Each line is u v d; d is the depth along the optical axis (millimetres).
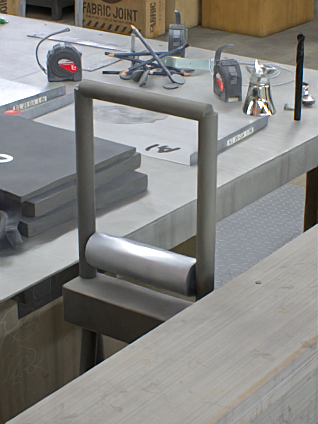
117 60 2268
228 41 6531
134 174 1591
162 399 953
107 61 2261
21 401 1501
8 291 1298
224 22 6747
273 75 2175
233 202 1660
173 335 1059
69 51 2107
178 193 1588
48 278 1422
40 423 917
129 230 1465
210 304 1119
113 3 6632
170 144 1786
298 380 1044
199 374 992
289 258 1221
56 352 1560
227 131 1847
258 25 6603
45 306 1515
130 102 1200
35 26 2574
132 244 1277
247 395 964
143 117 1918
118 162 1567
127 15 6595
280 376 1009
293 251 1238
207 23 6829
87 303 1298
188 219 1568
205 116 1148
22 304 1464
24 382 1517
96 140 1615
